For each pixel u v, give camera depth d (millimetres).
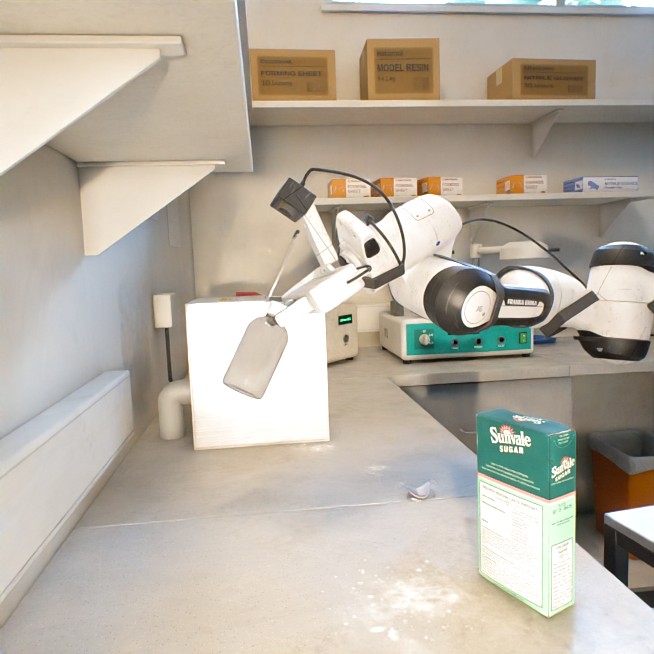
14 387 595
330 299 705
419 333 1837
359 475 887
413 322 1834
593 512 2444
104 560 652
